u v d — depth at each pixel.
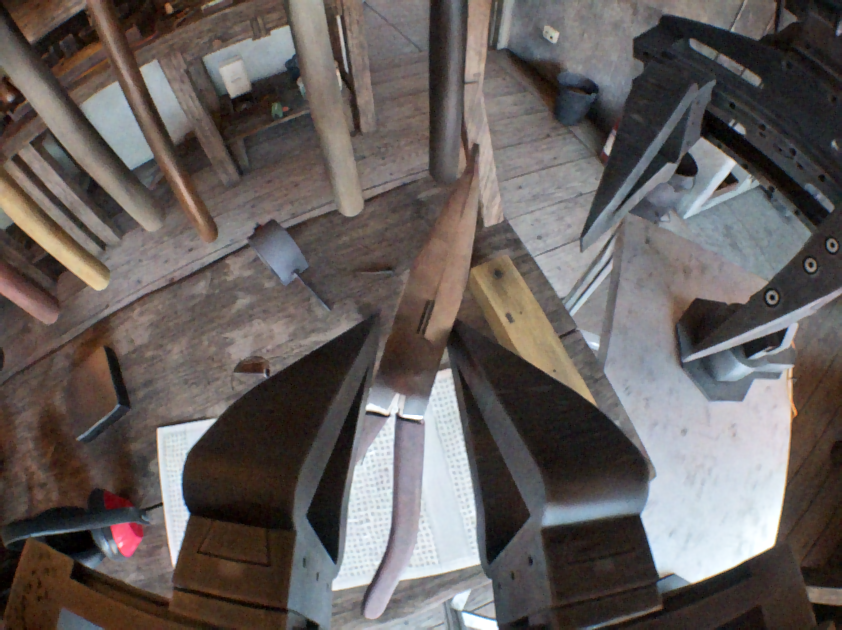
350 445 0.090
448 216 0.105
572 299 0.988
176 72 1.026
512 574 0.061
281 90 1.625
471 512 0.338
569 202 1.578
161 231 1.545
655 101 0.100
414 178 1.628
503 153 1.702
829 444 1.061
